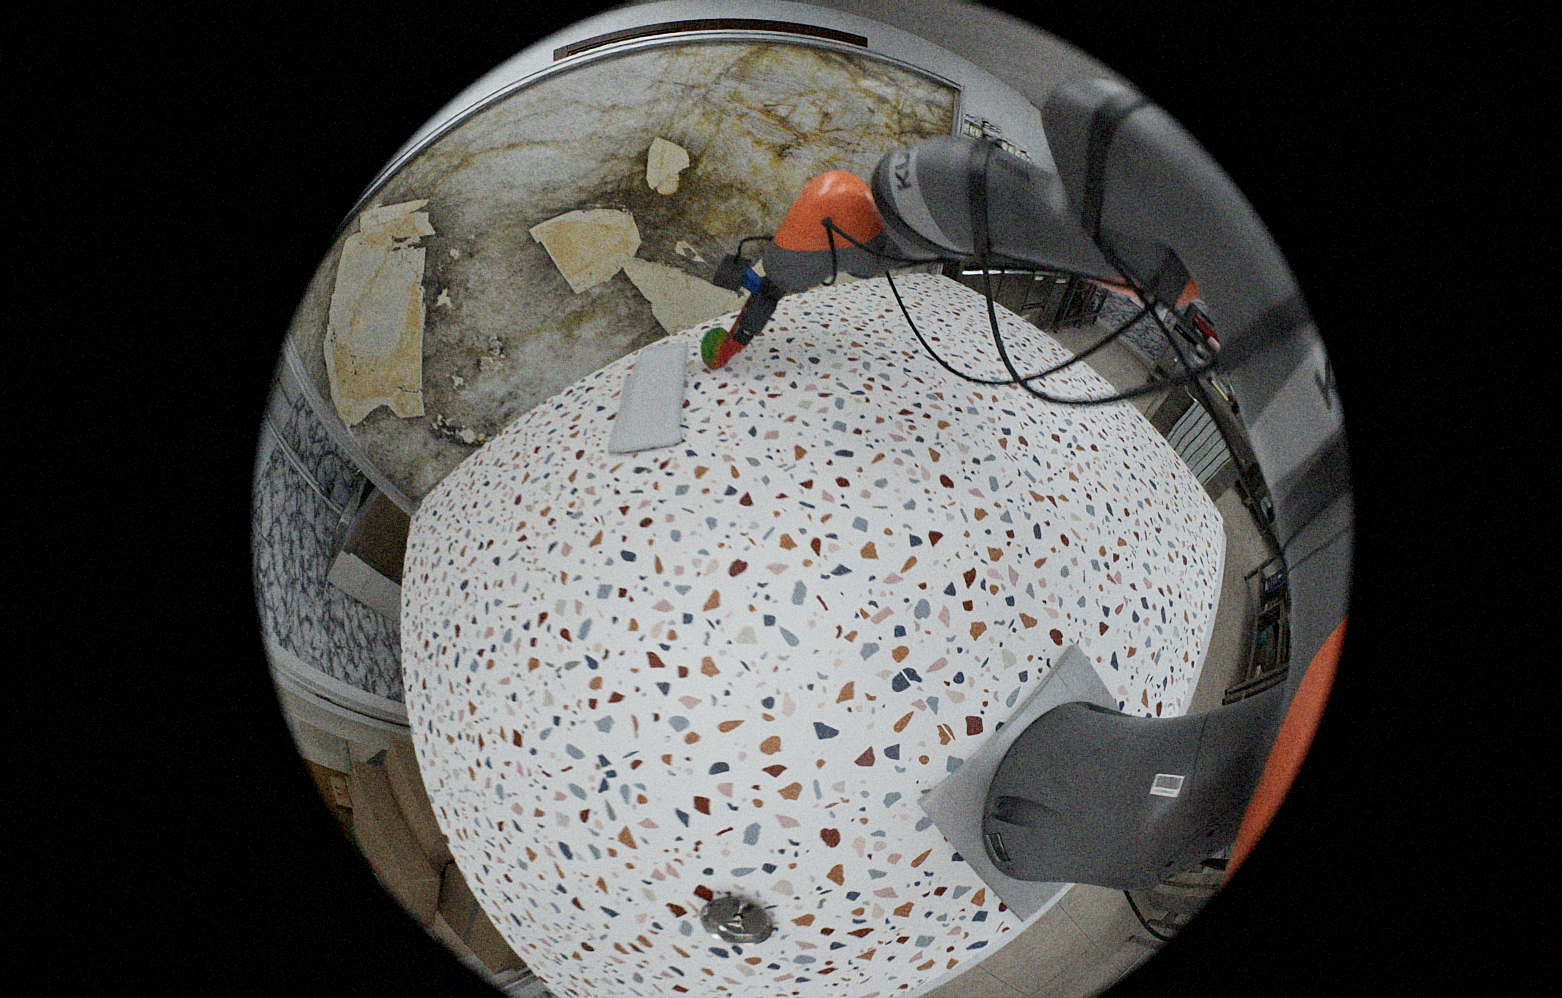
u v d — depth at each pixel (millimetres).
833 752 310
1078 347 2311
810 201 290
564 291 480
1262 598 720
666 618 387
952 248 236
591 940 134
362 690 387
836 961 157
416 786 312
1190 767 77
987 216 172
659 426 513
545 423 591
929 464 495
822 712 332
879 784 289
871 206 290
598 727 315
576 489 492
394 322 213
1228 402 644
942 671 348
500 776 255
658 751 307
